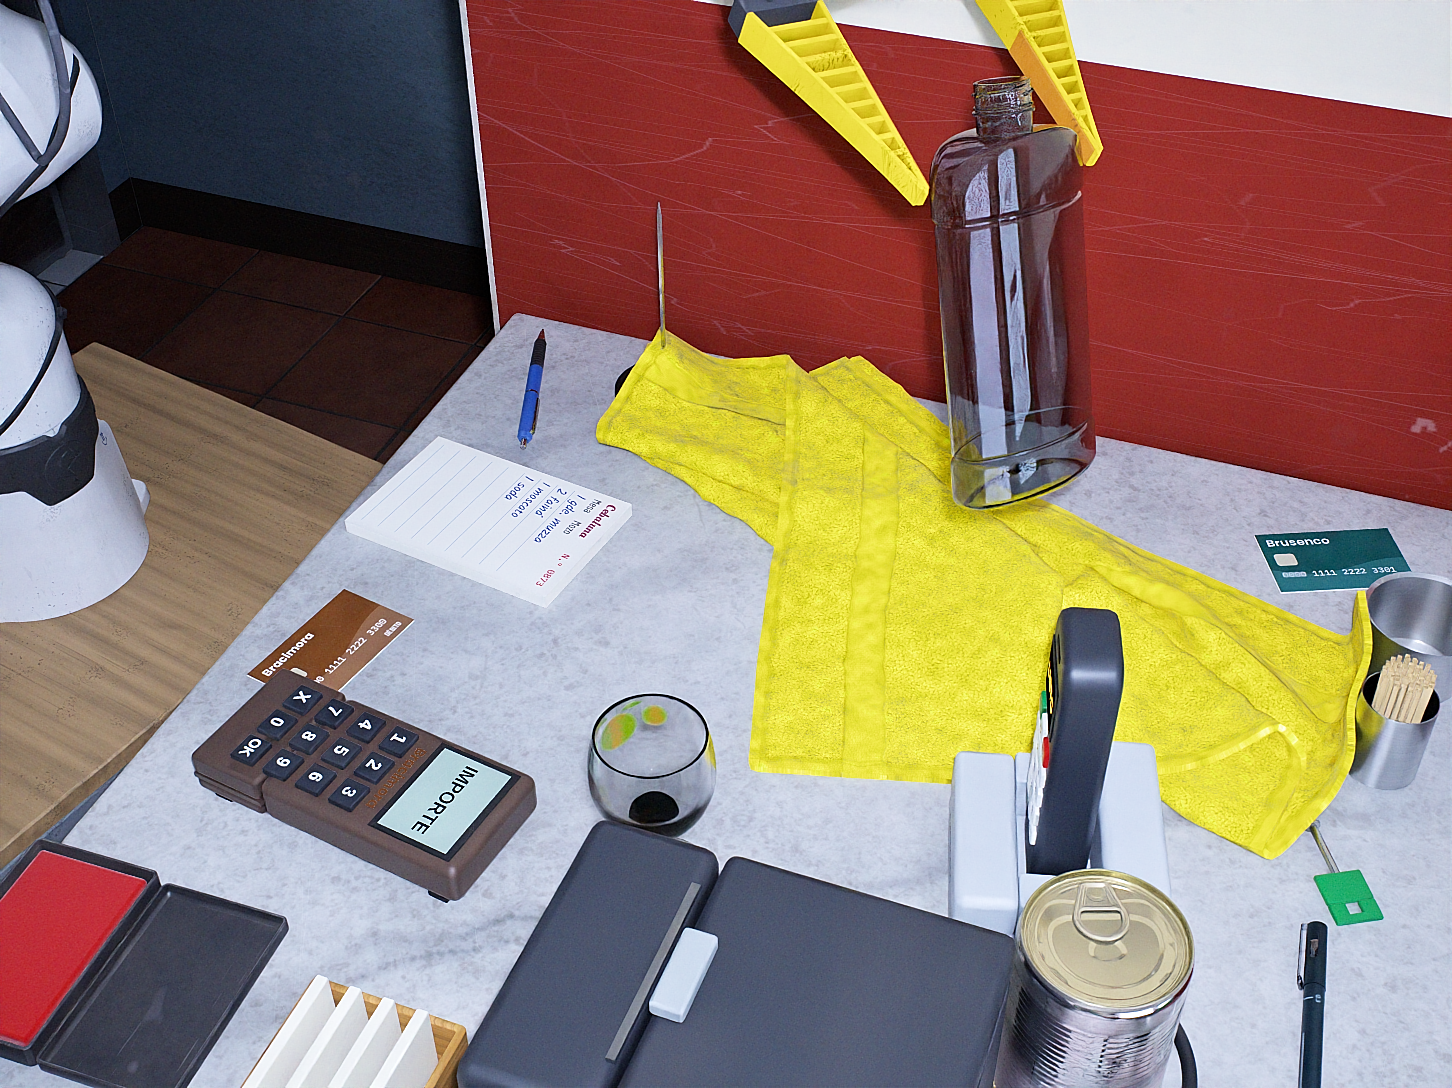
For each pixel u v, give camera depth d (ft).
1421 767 3.118
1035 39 2.702
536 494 3.664
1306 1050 2.644
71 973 2.736
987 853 2.783
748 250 3.989
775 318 4.080
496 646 3.360
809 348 4.099
